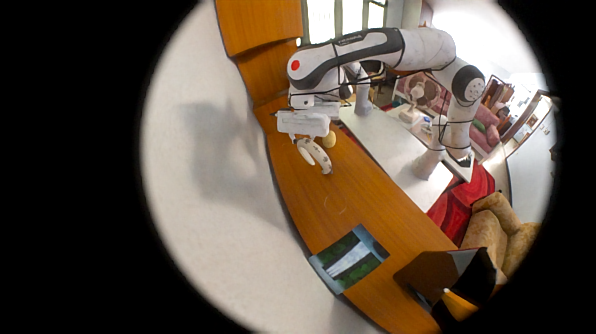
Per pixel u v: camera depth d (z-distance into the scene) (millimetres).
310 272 198
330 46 155
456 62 151
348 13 1182
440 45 129
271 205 301
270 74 575
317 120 345
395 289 164
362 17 1333
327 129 368
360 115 1043
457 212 800
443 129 385
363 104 968
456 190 976
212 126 151
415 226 309
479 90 130
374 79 1762
